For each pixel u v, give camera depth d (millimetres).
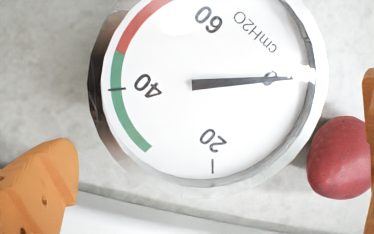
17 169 60
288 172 129
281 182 130
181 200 126
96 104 76
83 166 118
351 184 105
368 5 116
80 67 109
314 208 135
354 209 139
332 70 121
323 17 115
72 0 103
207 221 123
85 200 111
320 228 139
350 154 105
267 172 86
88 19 106
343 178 104
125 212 112
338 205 137
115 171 120
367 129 58
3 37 103
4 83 107
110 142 79
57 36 106
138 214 114
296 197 133
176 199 126
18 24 103
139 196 124
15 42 104
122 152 80
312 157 109
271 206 132
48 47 106
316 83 81
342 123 111
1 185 56
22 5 101
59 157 68
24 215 58
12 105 109
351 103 125
